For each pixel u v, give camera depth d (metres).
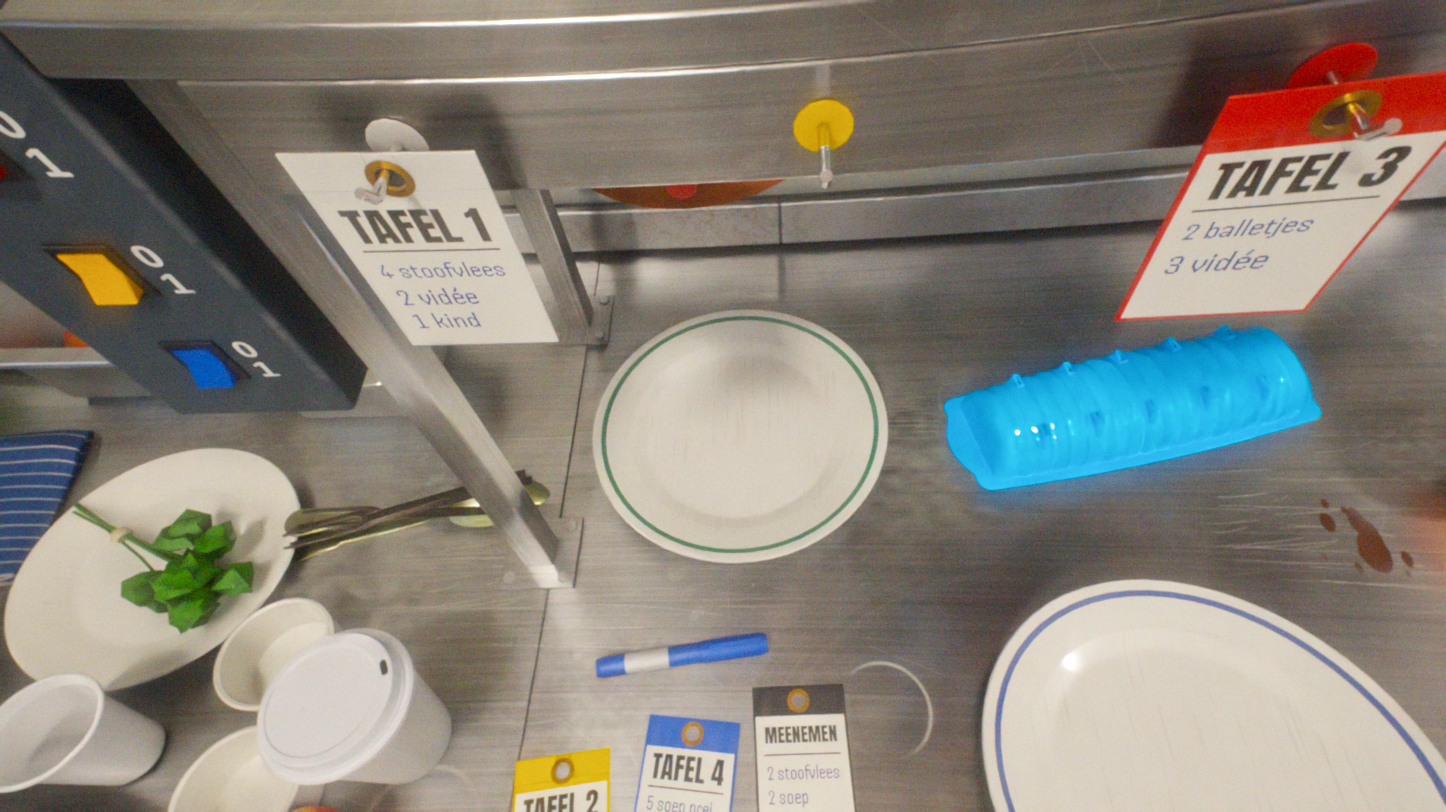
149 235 0.372
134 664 0.693
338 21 0.285
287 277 0.431
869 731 0.623
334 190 0.320
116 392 0.839
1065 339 0.795
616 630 0.681
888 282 0.854
